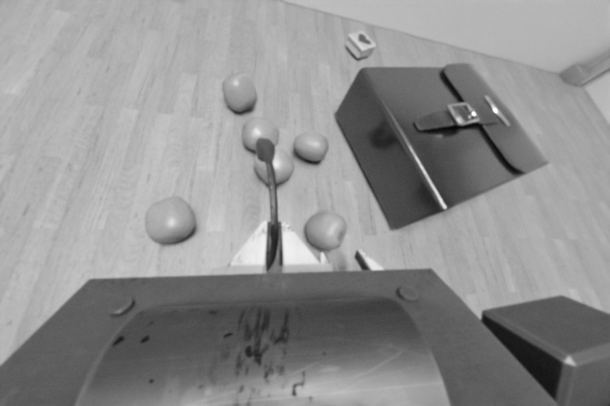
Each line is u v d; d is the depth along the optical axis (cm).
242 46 39.1
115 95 30.0
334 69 42.6
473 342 6.1
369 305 5.4
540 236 38.9
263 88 36.7
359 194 33.3
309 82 39.7
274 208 13.8
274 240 14.3
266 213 28.8
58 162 25.3
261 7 44.5
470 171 26.9
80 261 22.4
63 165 25.3
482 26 52.8
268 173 14.4
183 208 23.4
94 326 6.0
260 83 36.9
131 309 6.5
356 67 44.5
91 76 30.2
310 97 38.4
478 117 28.9
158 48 34.7
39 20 31.6
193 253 25.1
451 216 35.9
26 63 28.8
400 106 28.0
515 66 60.9
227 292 7.3
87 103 28.7
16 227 22.2
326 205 31.3
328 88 40.3
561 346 6.1
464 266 32.9
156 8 37.7
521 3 48.6
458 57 55.5
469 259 33.6
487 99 32.9
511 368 5.5
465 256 33.6
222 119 32.6
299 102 37.4
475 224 36.4
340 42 46.3
